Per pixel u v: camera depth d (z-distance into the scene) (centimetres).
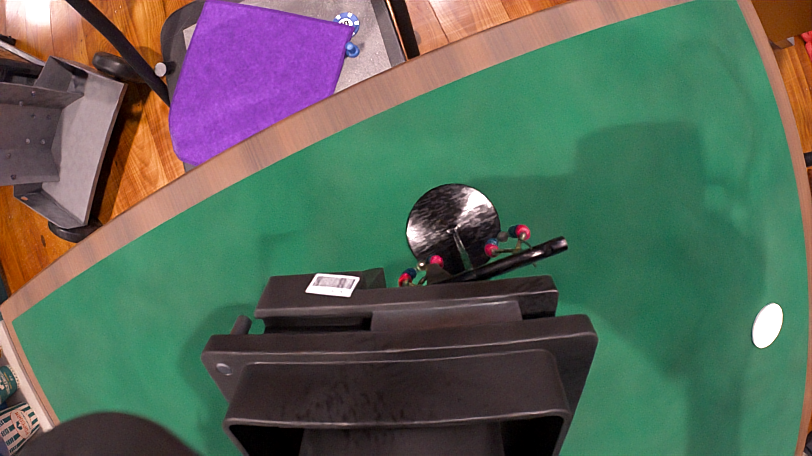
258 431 10.2
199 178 25.9
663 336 25.0
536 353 9.3
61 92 79.3
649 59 22.6
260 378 9.5
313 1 50.5
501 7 90.9
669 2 21.9
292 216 25.6
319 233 25.6
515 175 24.3
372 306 11.0
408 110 24.2
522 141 24.0
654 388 25.6
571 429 26.4
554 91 23.4
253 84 52.4
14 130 73.6
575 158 23.9
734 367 24.9
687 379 25.3
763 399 25.1
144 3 96.1
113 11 96.9
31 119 78.6
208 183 25.9
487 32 23.4
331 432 8.7
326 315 11.2
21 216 109.3
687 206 23.7
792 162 22.5
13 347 106.2
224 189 25.7
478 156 24.3
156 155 102.0
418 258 25.0
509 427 11.3
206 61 52.3
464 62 23.7
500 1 90.7
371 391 8.9
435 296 11.0
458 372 9.1
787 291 23.7
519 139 24.0
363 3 50.1
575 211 24.3
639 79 22.8
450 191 24.3
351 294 11.4
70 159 91.1
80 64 84.4
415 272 19.3
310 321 11.8
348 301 11.2
